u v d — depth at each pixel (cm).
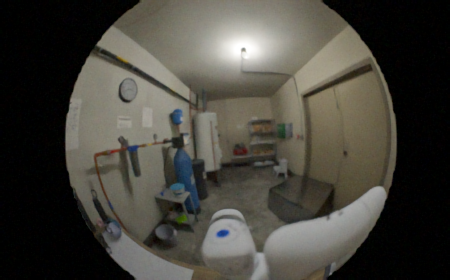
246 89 306.3
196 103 309.4
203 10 41.0
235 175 331.4
